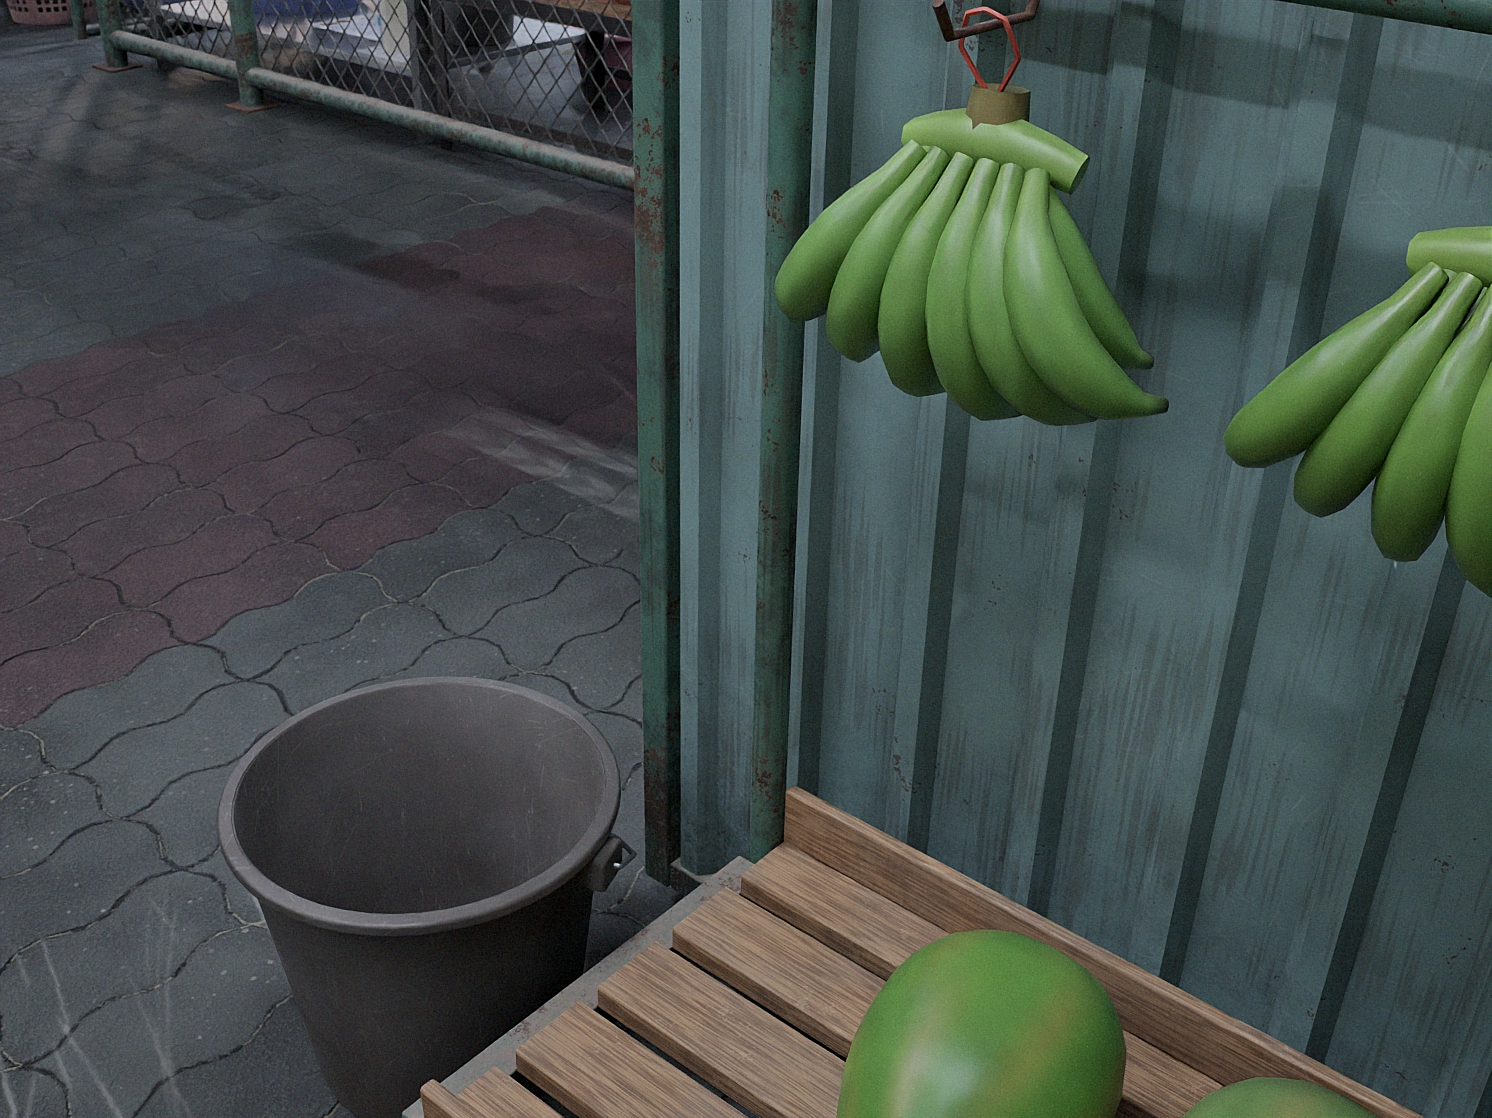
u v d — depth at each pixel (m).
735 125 1.077
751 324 1.137
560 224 3.177
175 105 3.960
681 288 1.150
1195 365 0.918
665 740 1.361
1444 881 0.936
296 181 3.406
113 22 4.234
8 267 2.913
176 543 2.027
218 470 2.208
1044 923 1.063
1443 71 0.767
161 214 3.196
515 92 4.121
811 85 0.925
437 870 1.372
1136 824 1.077
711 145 1.088
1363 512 0.883
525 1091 0.992
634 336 2.666
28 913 1.431
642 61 1.084
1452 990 0.960
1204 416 0.926
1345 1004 1.017
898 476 1.100
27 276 2.873
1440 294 0.672
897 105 0.985
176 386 2.455
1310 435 0.694
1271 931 1.035
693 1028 1.041
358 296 2.807
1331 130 0.801
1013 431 1.021
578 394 2.455
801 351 1.010
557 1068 1.009
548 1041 1.029
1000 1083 0.835
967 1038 0.849
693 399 1.186
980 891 1.089
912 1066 0.846
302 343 2.615
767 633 1.110
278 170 3.476
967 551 1.085
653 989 1.071
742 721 1.314
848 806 1.266
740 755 1.332
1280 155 0.836
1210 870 1.050
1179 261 0.899
